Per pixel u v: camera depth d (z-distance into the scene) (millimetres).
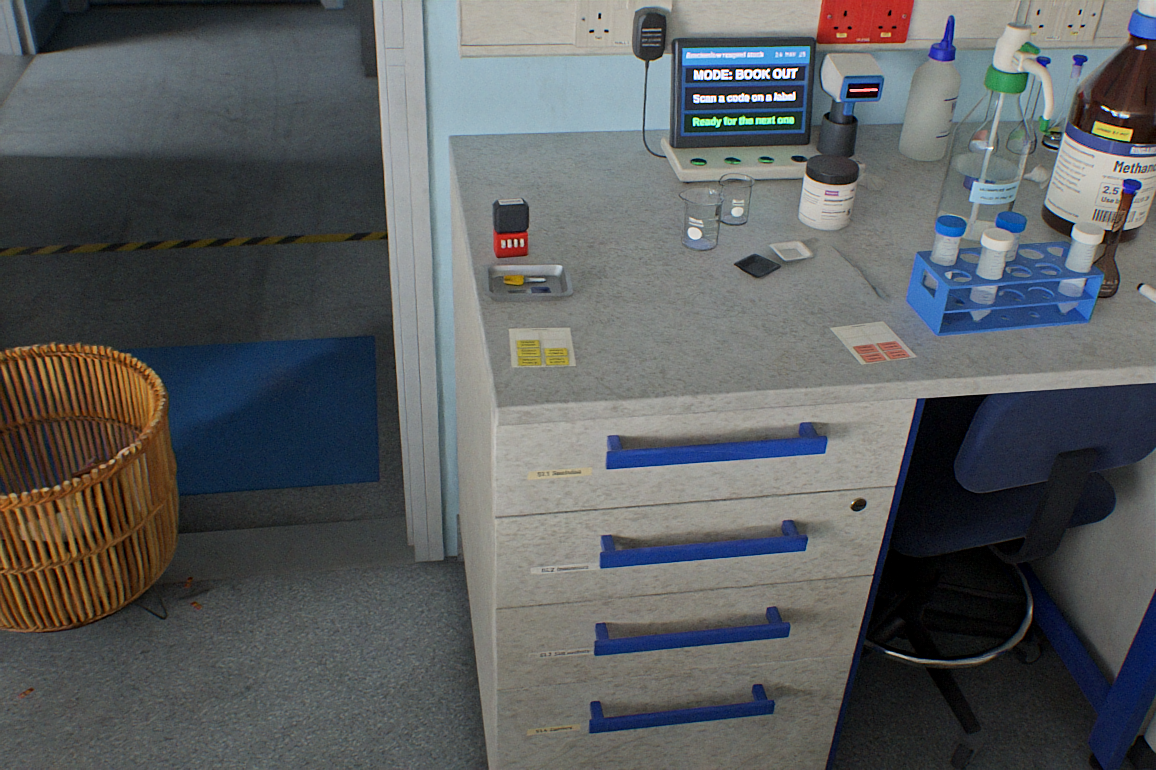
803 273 1503
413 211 1893
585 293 1439
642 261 1514
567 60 1801
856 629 1574
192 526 2389
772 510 1422
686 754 1670
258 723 1985
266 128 4124
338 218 3563
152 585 2172
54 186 3678
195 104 4288
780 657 1581
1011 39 1464
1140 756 1939
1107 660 2012
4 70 4506
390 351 2960
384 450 2622
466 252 1550
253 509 2440
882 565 1561
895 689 2100
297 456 2588
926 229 1623
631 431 1316
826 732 1694
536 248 1532
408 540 2352
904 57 1888
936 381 1309
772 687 1615
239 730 1971
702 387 1279
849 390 1295
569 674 1532
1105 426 1584
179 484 2493
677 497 1385
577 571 1427
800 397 1289
